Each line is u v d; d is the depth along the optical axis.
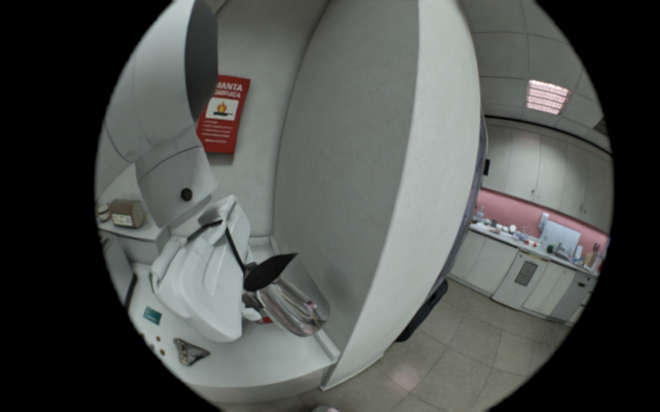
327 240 0.256
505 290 1.044
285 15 0.383
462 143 0.272
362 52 0.203
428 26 0.123
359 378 0.489
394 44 0.150
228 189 0.511
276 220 0.598
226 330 0.054
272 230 0.680
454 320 1.004
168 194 0.059
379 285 0.181
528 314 0.598
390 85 0.159
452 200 0.301
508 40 0.331
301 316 0.140
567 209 0.594
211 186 0.104
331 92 0.273
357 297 0.190
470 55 0.293
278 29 0.407
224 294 0.081
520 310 0.749
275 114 0.564
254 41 0.373
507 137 1.392
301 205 0.356
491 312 0.955
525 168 1.202
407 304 0.346
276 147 0.608
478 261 1.474
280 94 0.548
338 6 0.332
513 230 1.367
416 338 0.860
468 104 0.277
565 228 0.657
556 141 0.725
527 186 1.180
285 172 0.491
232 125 0.422
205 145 0.372
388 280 0.194
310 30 0.497
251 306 0.119
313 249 0.300
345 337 0.208
